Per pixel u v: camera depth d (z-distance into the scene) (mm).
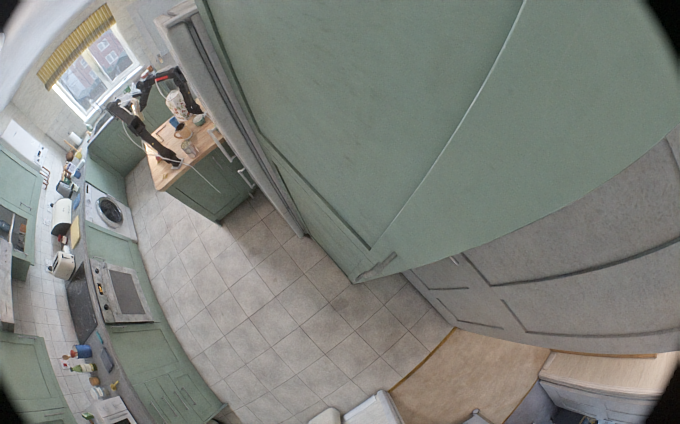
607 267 215
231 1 163
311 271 1791
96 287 897
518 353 1342
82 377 457
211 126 1268
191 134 1244
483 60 62
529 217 83
